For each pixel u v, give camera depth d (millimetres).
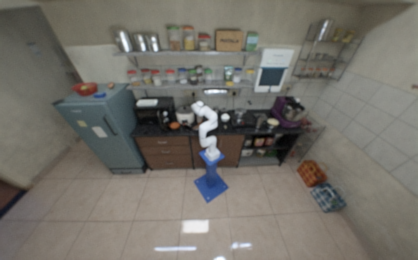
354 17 1307
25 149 1775
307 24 1349
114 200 1728
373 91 1232
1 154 1531
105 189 1846
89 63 1517
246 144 1893
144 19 1280
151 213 1612
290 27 1365
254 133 1587
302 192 1818
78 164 2181
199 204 1702
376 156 1220
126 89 1593
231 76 1616
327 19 1202
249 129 1632
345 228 1460
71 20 1246
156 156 1842
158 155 1829
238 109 1800
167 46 1446
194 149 1774
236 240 1402
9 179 1613
